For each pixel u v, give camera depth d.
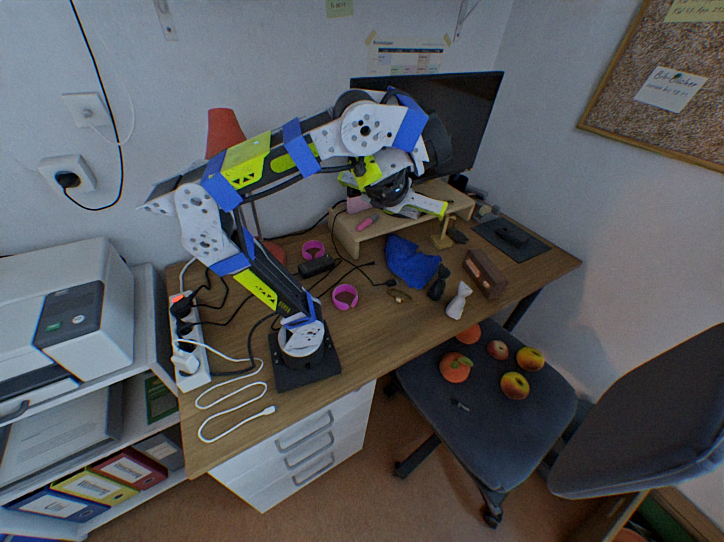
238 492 0.709
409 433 1.206
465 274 0.880
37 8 0.486
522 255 0.958
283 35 0.677
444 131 0.334
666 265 0.790
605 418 0.588
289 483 0.893
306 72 0.749
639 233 0.820
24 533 0.753
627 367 0.953
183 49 0.606
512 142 1.063
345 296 0.790
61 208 0.668
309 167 0.317
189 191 0.316
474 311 0.772
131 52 0.571
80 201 0.678
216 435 0.525
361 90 0.332
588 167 0.880
